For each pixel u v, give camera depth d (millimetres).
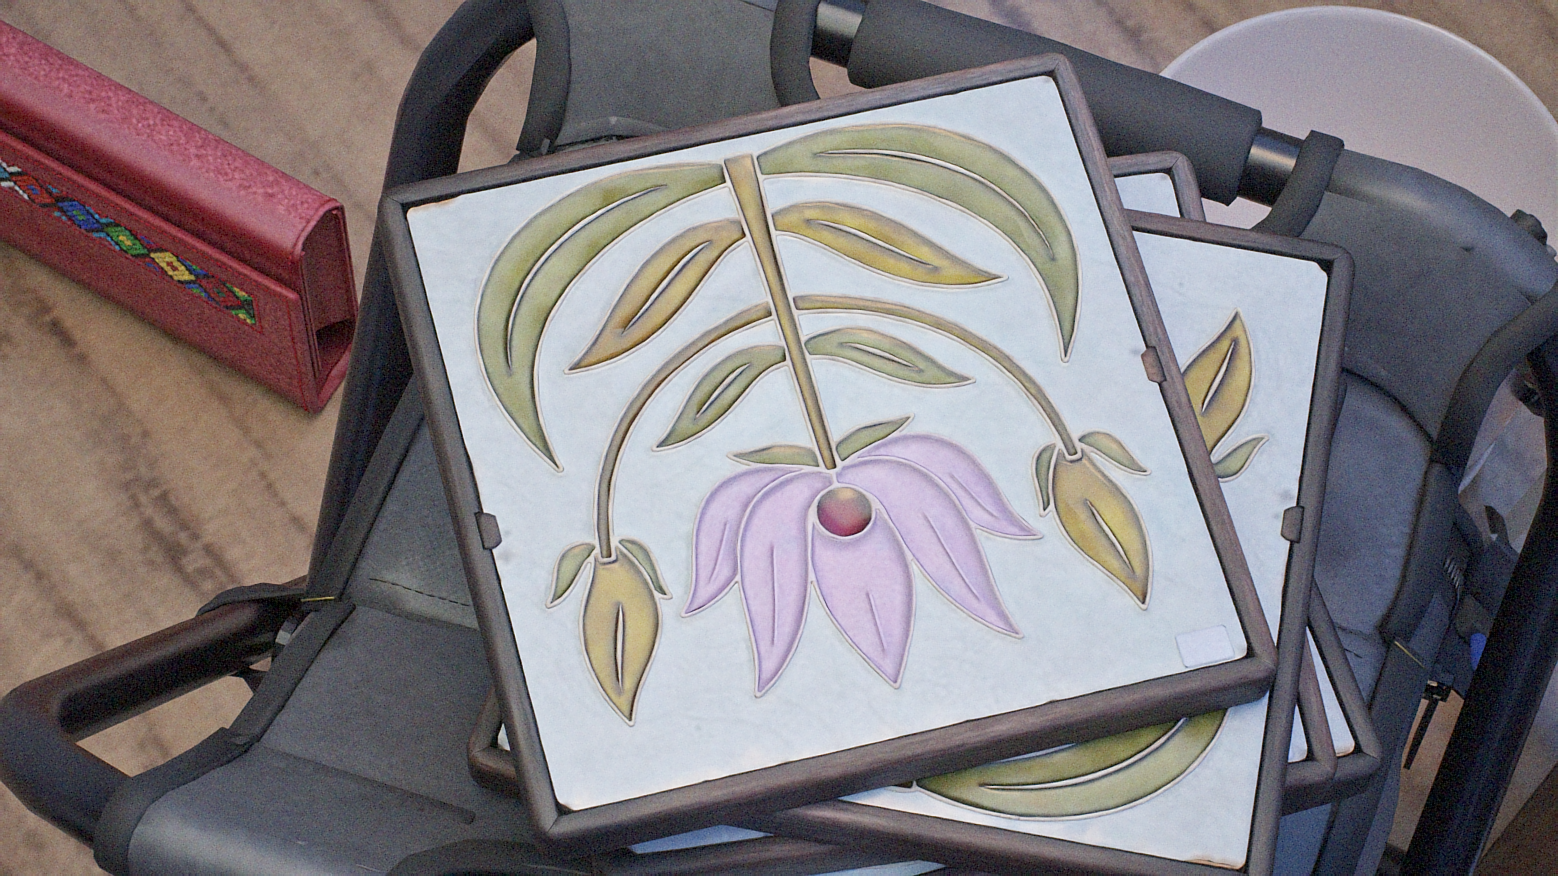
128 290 1378
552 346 896
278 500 1375
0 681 1342
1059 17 1470
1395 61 1344
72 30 1456
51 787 897
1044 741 866
